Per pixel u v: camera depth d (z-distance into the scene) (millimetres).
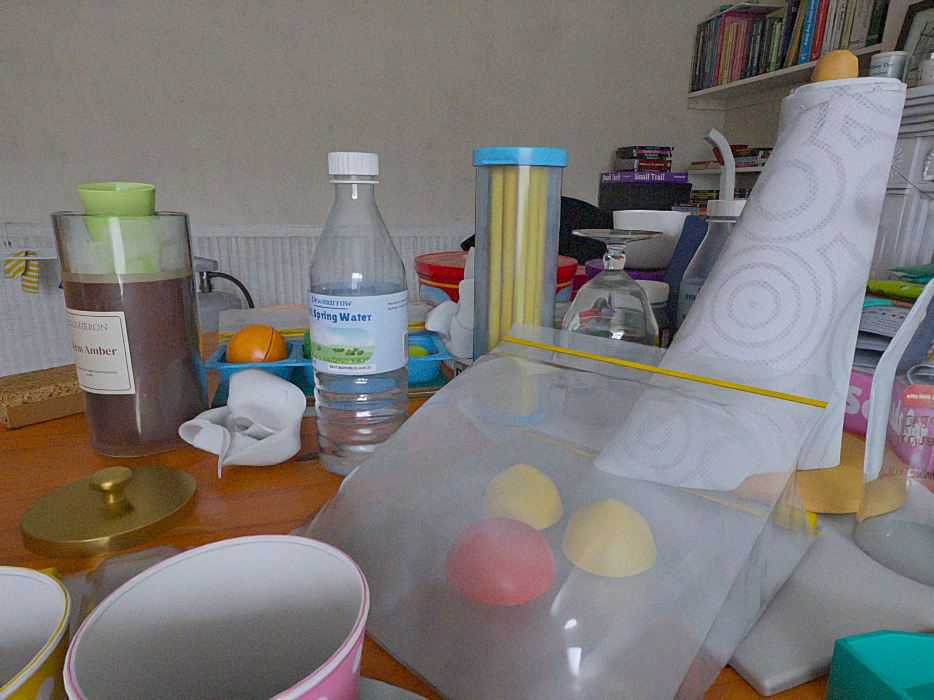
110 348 407
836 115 329
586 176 2732
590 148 2703
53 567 291
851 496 350
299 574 190
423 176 2544
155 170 2285
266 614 193
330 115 2392
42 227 2163
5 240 2153
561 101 2615
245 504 370
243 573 189
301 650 193
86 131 2200
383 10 2346
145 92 2215
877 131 326
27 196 2205
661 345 543
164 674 177
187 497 357
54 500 353
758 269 344
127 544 324
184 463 425
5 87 2110
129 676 166
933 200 1593
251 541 188
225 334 589
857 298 347
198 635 185
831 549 319
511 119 2579
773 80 2329
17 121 2142
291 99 2342
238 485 394
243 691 194
